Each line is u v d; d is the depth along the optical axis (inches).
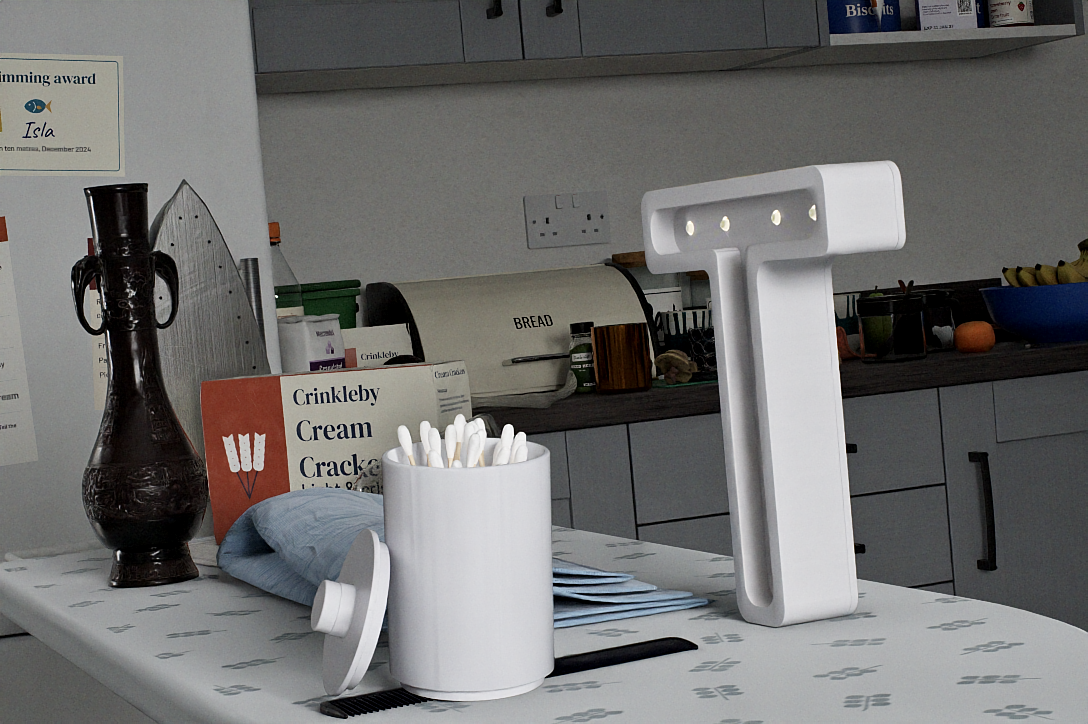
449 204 142.23
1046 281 135.95
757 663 37.71
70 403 107.06
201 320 68.12
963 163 156.46
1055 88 159.35
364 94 140.12
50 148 106.66
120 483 55.39
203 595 53.36
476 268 142.91
